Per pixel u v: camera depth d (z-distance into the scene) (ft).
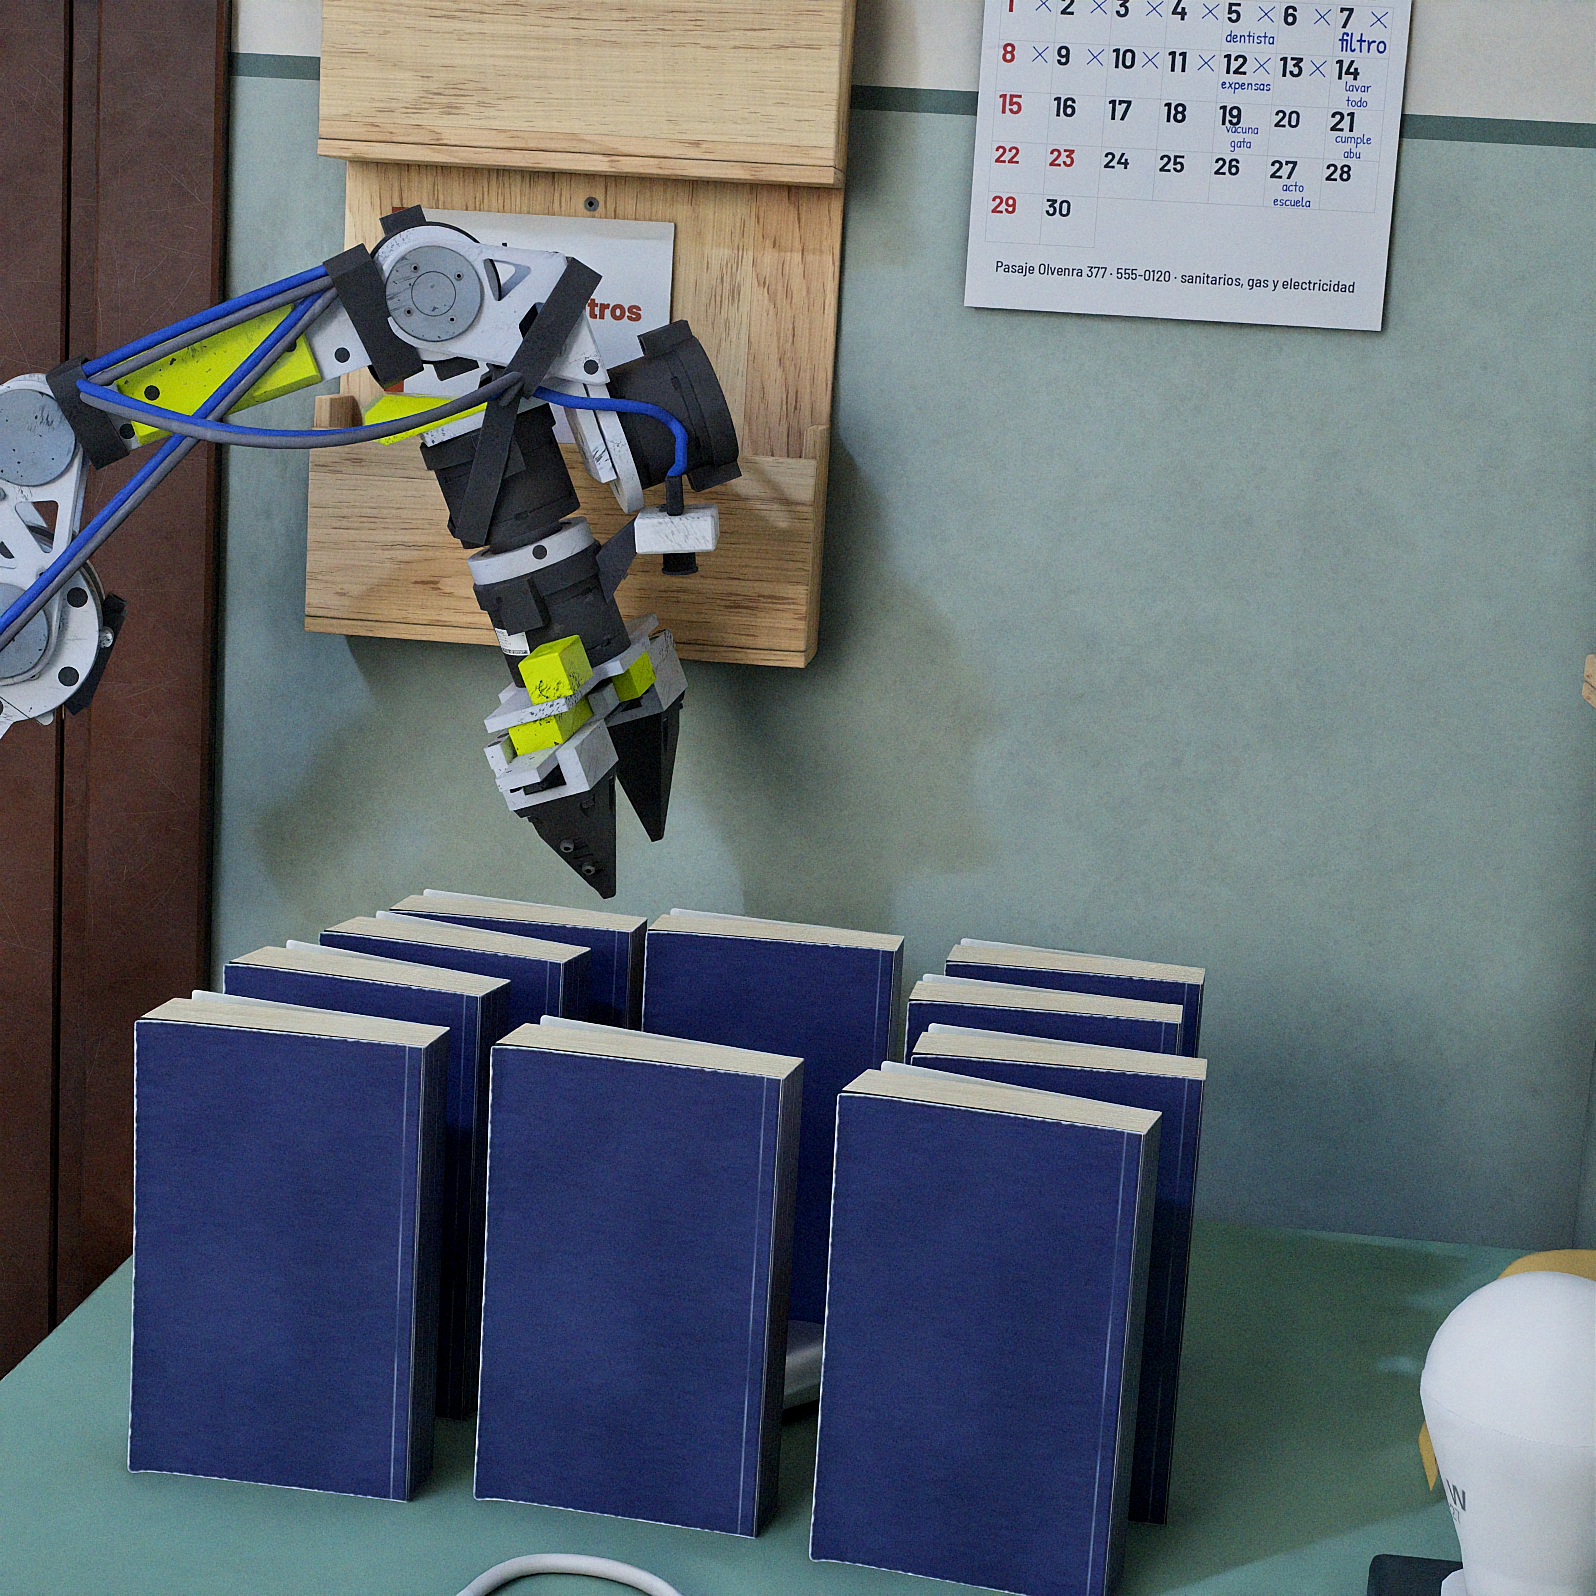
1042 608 4.812
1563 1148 4.869
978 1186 3.271
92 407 3.921
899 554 4.824
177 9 4.752
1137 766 4.840
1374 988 4.859
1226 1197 4.951
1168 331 4.710
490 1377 3.484
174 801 4.990
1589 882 4.786
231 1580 3.254
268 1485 3.511
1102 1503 3.287
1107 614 4.801
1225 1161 4.940
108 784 4.998
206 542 4.905
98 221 4.829
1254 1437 3.845
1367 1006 4.865
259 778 5.020
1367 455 4.708
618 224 4.746
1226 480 4.741
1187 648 4.796
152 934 5.037
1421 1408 3.984
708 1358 3.418
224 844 5.048
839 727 4.886
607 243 4.752
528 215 4.761
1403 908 4.830
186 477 4.887
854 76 4.697
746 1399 3.416
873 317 4.761
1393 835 4.810
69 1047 5.140
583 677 4.100
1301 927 4.855
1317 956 4.860
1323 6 4.577
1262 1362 4.122
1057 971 3.956
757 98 4.521
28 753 5.060
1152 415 4.736
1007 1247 3.273
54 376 3.904
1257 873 4.848
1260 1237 4.679
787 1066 3.389
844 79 4.573
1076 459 4.763
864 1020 4.045
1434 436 4.690
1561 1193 4.883
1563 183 4.599
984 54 4.649
